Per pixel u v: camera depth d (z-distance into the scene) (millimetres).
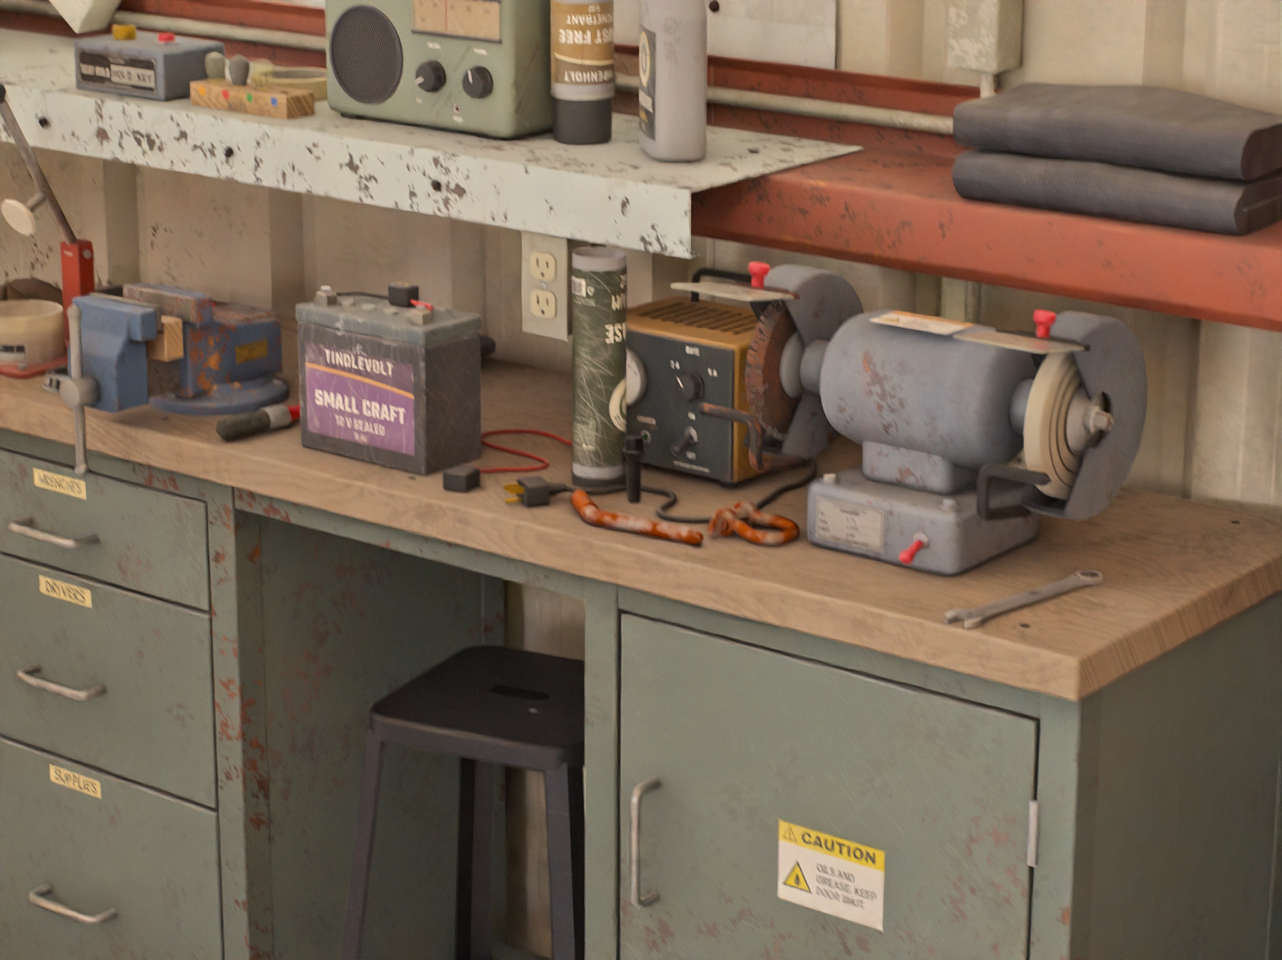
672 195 2963
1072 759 2619
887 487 2829
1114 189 2817
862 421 2815
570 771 3130
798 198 3032
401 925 3570
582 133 3170
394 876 3544
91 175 3989
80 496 3369
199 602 3285
